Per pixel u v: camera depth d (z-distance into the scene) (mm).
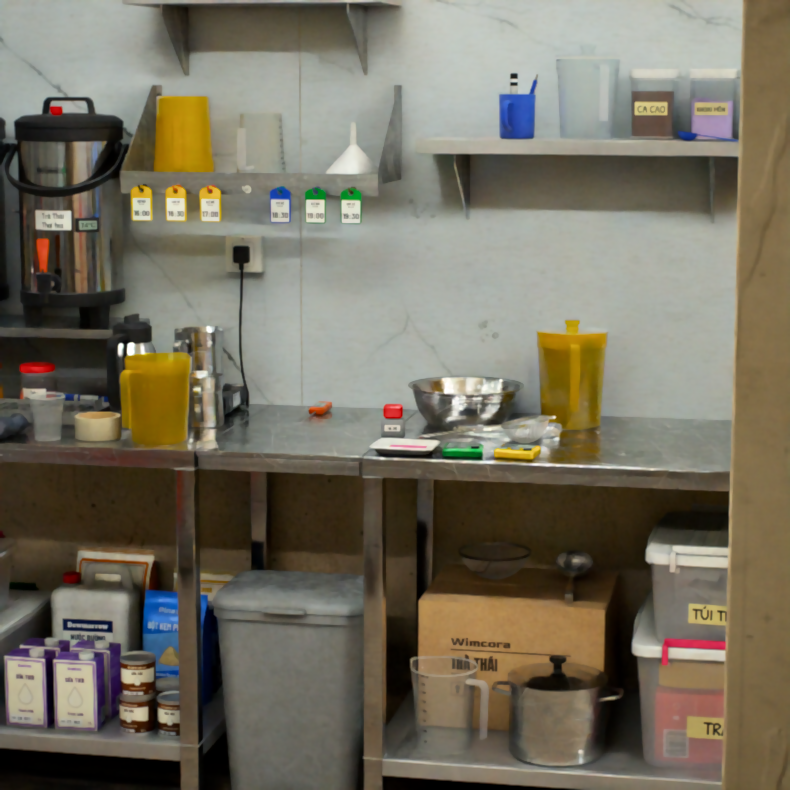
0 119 4576
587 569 4460
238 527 4763
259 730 4238
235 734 4253
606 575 4506
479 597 4313
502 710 4296
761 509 1150
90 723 4293
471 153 4292
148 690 4263
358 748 4236
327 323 4640
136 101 4652
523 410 4578
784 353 1135
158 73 4631
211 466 4102
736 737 1173
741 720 1171
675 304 4472
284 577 4309
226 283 4674
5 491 4869
